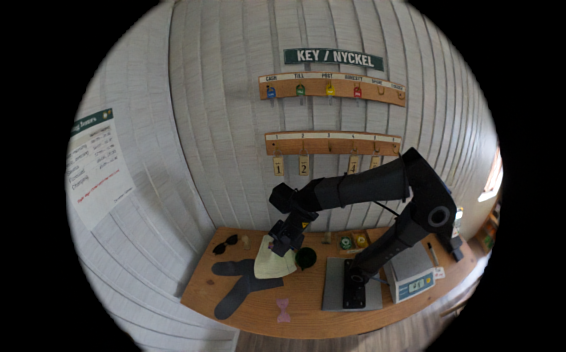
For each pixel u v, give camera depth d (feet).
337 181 0.789
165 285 0.922
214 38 0.764
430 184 0.336
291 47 0.834
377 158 1.115
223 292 1.140
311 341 1.854
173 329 0.661
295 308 0.994
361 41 0.689
